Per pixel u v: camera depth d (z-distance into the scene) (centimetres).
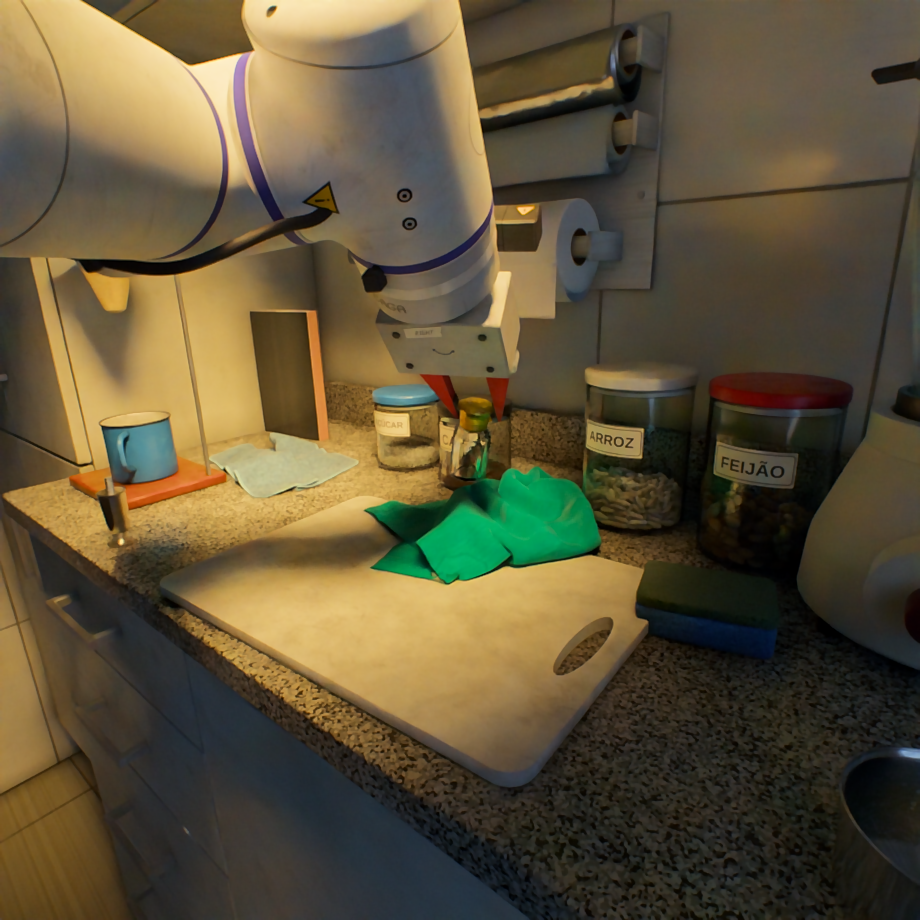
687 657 42.2
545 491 66.4
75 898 117.6
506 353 46.2
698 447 70.9
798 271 61.8
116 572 57.3
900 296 56.9
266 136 30.2
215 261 32.4
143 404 92.3
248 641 44.9
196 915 76.7
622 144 65.4
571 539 56.7
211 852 65.5
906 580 37.3
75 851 127.3
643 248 70.8
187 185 26.9
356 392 109.1
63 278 81.4
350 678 39.3
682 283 69.6
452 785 32.3
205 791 61.5
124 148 22.4
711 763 33.2
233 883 63.2
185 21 75.0
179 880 77.9
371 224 33.8
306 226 32.4
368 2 24.9
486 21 77.0
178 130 25.5
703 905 25.8
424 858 36.8
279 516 69.4
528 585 50.2
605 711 37.3
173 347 94.2
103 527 67.9
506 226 46.8
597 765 33.3
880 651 40.1
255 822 54.3
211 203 29.5
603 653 41.0
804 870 27.2
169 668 59.0
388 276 37.6
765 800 30.8
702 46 62.2
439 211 33.5
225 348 100.8
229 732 52.8
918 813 27.5
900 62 52.8
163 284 91.4
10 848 128.5
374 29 25.3
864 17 53.6
